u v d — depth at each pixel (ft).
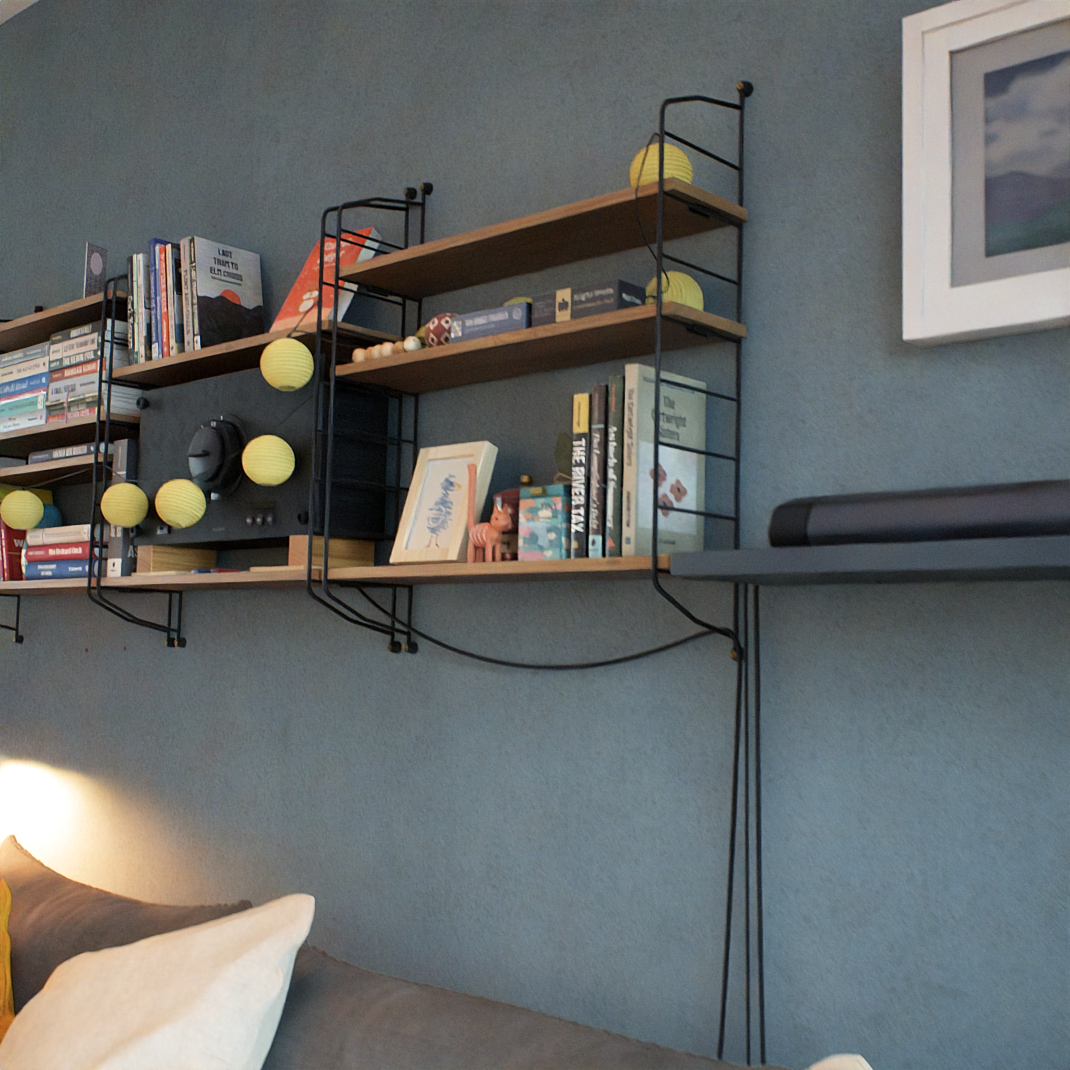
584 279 6.014
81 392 7.930
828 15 5.268
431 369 6.073
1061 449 4.506
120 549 7.452
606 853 5.658
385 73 7.083
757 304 5.378
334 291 6.298
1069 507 3.960
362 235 6.428
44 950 6.622
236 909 6.245
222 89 8.116
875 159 5.074
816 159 5.249
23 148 9.821
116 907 6.729
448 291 6.524
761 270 5.379
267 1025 5.388
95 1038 5.322
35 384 8.324
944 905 4.647
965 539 4.183
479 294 6.461
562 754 5.867
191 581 6.936
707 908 5.297
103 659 8.483
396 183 6.947
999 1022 4.485
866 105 5.119
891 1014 4.744
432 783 6.396
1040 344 4.585
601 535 5.169
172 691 7.935
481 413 6.384
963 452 4.739
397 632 6.486
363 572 6.028
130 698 8.235
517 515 5.702
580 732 5.809
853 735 4.934
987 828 4.568
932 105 4.807
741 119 5.452
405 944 6.428
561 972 5.768
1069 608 4.444
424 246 5.936
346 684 6.880
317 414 6.330
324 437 6.425
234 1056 5.204
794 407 5.222
